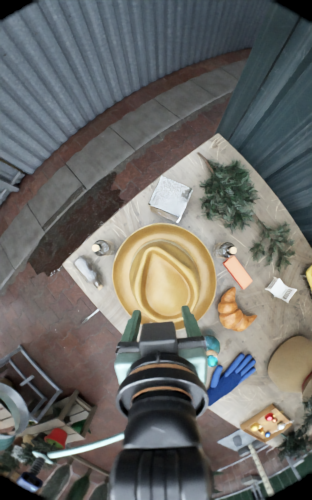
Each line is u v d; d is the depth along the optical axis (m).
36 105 0.839
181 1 0.491
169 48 0.994
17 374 1.375
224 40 1.076
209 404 0.455
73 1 0.275
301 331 0.462
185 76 1.343
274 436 0.428
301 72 0.231
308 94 0.274
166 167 1.339
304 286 0.465
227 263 0.464
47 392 1.360
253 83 0.378
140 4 0.459
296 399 0.455
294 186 0.614
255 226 0.474
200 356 0.137
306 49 0.154
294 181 0.595
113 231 0.488
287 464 1.188
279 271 0.456
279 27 0.144
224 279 0.476
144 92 1.356
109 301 0.487
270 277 0.471
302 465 0.821
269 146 0.580
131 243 0.481
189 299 0.385
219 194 0.472
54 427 0.908
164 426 0.071
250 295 0.472
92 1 0.326
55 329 1.358
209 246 0.479
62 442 0.778
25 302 1.372
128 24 0.609
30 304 1.370
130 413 0.089
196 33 0.893
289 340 0.445
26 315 1.373
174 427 0.071
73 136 1.372
